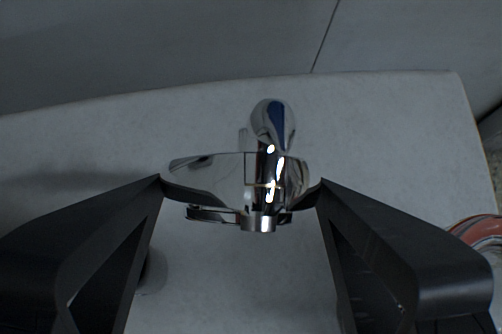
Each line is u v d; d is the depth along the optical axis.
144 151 0.354
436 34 0.697
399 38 0.709
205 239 0.336
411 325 0.072
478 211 0.353
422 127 0.373
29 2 0.475
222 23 0.621
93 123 0.359
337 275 0.121
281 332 0.318
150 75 0.744
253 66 0.768
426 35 0.700
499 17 0.627
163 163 0.352
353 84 0.381
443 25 0.665
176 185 0.116
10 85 0.667
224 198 0.101
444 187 0.358
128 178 0.347
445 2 0.592
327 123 0.369
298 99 0.374
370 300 0.110
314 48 0.727
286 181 0.100
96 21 0.558
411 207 0.351
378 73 0.388
